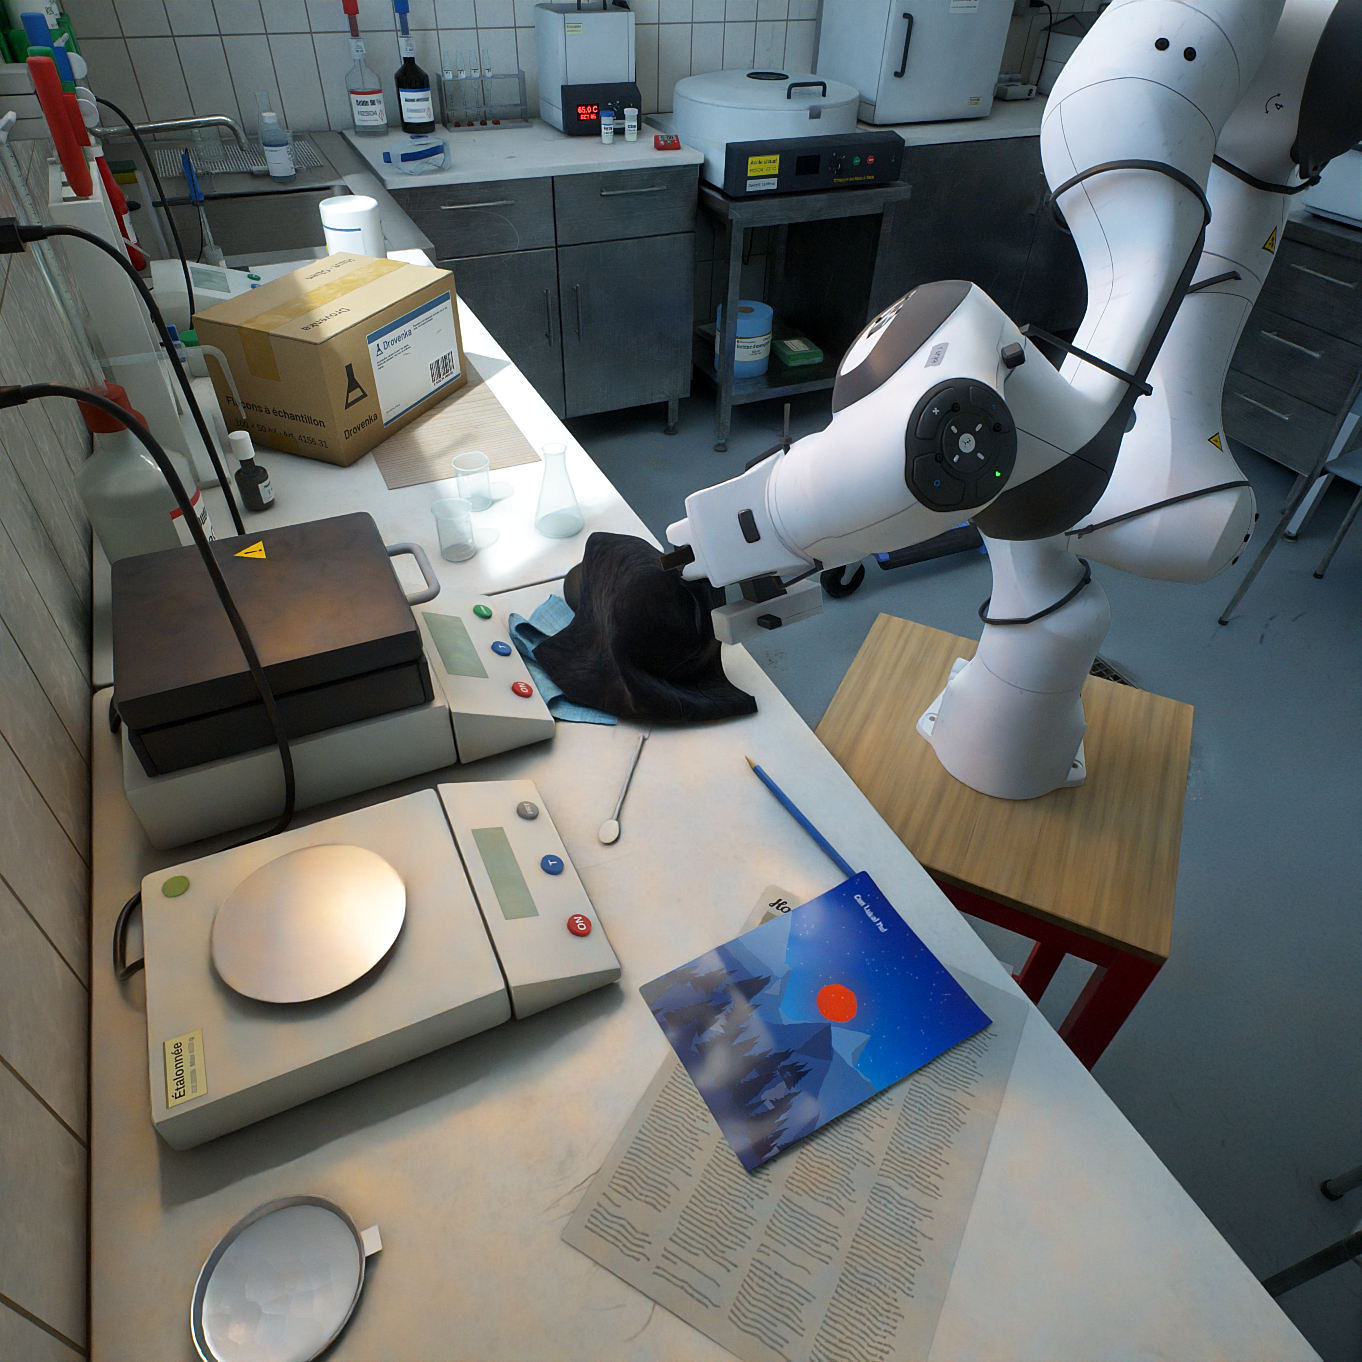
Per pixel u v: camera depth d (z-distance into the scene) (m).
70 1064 0.600
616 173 2.613
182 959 0.620
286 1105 0.584
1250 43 0.579
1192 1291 0.537
